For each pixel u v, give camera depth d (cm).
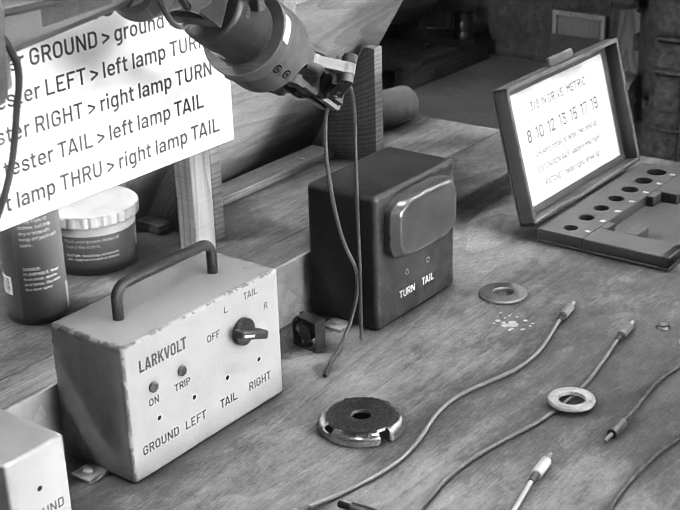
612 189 172.6
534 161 164.9
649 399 125.2
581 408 122.5
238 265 124.5
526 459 116.1
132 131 125.0
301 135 192.8
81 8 85.8
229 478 114.7
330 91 115.9
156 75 126.0
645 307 143.8
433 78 549.5
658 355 133.4
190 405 117.7
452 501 110.4
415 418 123.2
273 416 124.3
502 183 181.2
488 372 131.1
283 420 123.6
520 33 576.3
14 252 140.9
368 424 120.1
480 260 157.0
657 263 152.6
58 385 116.2
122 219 154.7
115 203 156.7
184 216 137.3
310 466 116.1
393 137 201.5
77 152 120.0
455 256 158.3
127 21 121.5
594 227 160.7
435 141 199.1
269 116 179.6
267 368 125.7
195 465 116.8
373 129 187.6
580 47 555.4
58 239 142.9
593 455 116.4
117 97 122.5
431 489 112.2
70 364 114.1
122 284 113.4
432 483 113.0
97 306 116.9
